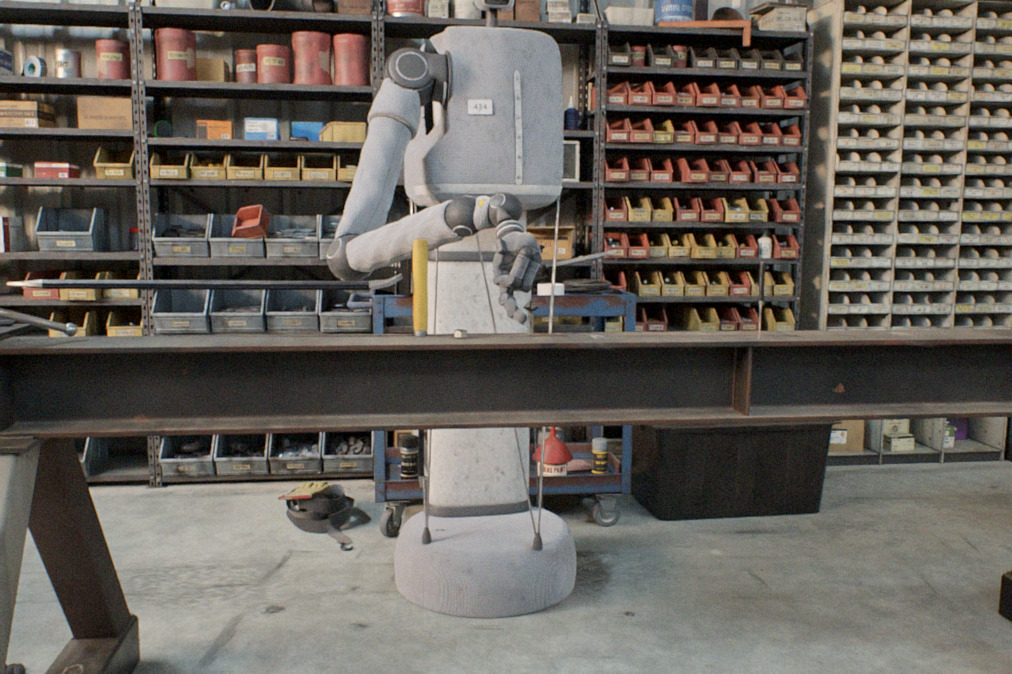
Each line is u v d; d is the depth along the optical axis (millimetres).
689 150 4129
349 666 2235
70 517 1819
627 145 3767
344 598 2635
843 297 4049
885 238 3991
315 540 3108
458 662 2260
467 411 1758
